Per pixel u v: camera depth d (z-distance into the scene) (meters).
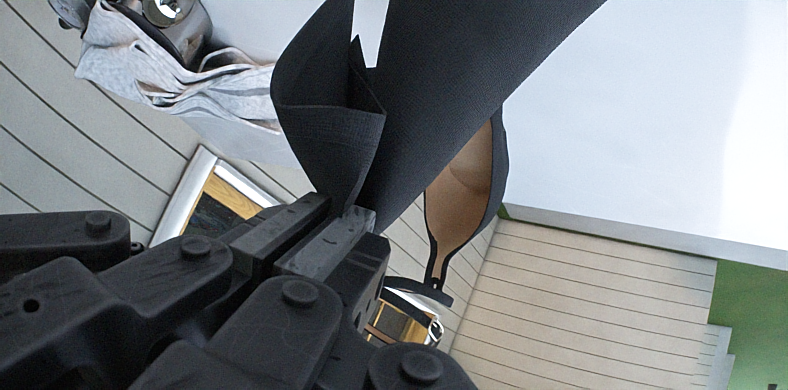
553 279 2.726
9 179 0.612
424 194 0.292
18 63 0.581
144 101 0.488
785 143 0.214
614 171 0.378
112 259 0.052
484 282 2.948
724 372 4.149
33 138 0.660
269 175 1.335
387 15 0.114
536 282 2.773
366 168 0.084
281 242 0.069
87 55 0.422
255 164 1.280
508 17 0.100
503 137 0.272
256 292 0.053
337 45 0.102
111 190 0.877
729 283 2.392
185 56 0.393
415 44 0.100
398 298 0.208
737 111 0.225
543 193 0.487
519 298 2.773
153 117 0.955
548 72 0.300
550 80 0.308
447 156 0.108
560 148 0.387
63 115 0.726
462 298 2.820
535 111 0.353
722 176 0.295
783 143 0.216
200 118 0.766
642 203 0.404
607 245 2.653
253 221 0.082
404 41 0.102
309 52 0.093
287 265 0.063
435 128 0.100
